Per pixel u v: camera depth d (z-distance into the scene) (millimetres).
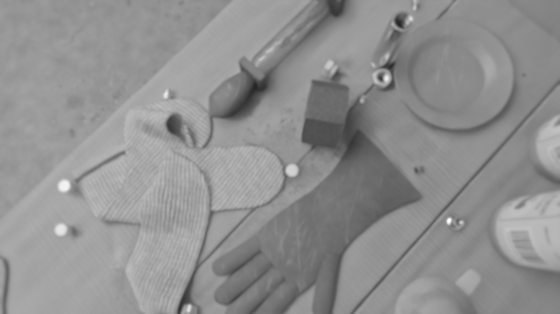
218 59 573
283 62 571
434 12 582
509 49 571
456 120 538
